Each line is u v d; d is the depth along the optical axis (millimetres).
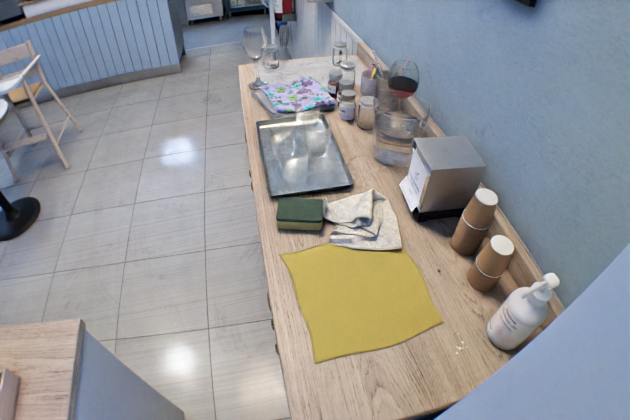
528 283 622
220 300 1658
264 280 1736
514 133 638
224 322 1580
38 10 2539
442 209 759
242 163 2342
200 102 2922
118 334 1517
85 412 589
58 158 2468
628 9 340
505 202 705
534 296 482
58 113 2977
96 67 3086
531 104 573
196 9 4327
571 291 538
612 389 89
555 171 547
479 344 582
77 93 3223
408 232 761
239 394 1355
